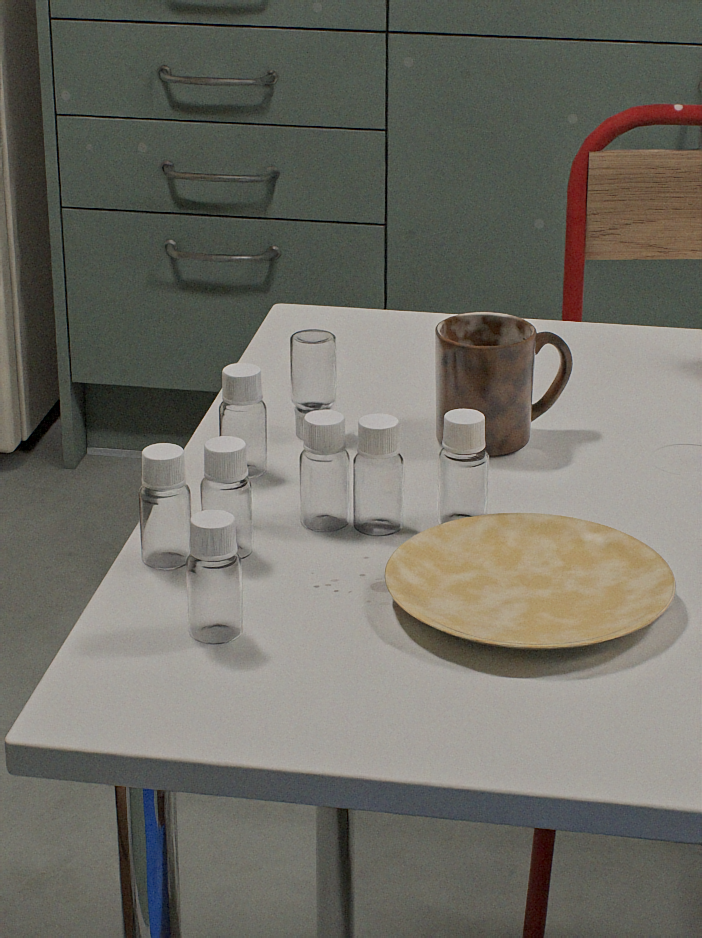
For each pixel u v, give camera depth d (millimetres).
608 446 1738
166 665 1416
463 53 3073
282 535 1592
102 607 1490
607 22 3018
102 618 1475
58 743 1329
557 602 1482
